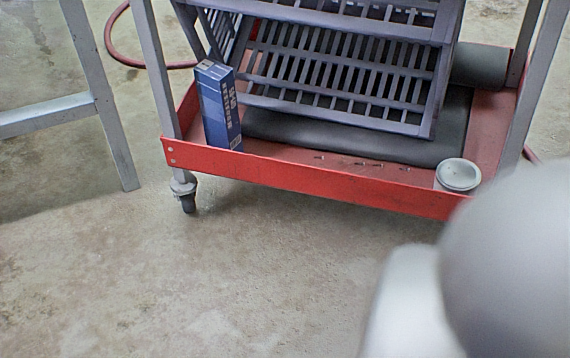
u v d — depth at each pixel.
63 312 1.346
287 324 1.310
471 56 1.377
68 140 1.648
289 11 1.070
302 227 1.458
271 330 1.303
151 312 1.338
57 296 1.370
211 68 1.201
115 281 1.387
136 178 1.518
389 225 1.454
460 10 1.144
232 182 1.546
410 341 0.080
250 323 1.314
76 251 1.438
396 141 1.322
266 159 1.251
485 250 0.062
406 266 0.089
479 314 0.062
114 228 1.473
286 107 1.372
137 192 1.536
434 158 1.302
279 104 1.376
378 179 1.208
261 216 1.481
